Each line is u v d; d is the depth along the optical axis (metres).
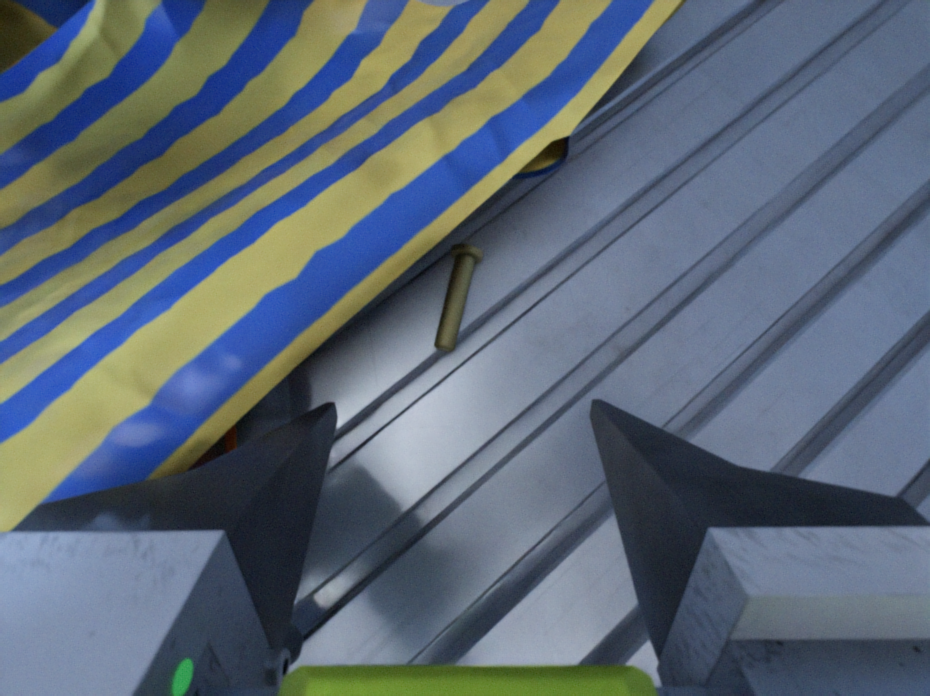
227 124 0.184
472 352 0.186
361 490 0.162
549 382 0.174
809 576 0.061
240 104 0.187
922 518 0.073
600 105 0.199
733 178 0.195
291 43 0.189
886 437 0.177
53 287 0.144
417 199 0.136
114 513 0.077
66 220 0.166
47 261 0.154
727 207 0.192
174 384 0.111
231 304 0.118
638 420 0.113
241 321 0.117
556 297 0.180
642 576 0.094
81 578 0.063
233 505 0.078
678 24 0.209
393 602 0.156
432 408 0.169
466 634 0.163
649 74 0.204
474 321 0.177
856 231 0.194
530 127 0.148
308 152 0.162
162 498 0.080
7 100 0.181
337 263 0.126
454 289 0.169
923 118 0.207
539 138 0.148
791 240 0.191
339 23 0.188
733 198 0.193
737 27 0.226
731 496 0.078
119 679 0.052
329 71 0.189
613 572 0.162
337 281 0.126
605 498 0.178
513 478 0.166
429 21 0.187
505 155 0.145
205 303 0.118
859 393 0.192
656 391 0.175
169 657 0.057
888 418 0.178
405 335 0.174
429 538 0.160
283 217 0.132
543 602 0.158
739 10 0.214
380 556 0.169
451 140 0.143
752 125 0.215
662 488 0.084
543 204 0.188
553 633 0.157
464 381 0.172
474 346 0.187
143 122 0.183
